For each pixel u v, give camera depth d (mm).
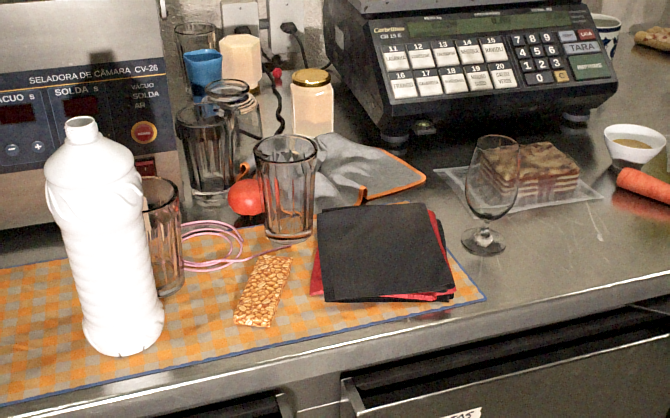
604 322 831
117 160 600
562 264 837
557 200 967
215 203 961
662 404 888
